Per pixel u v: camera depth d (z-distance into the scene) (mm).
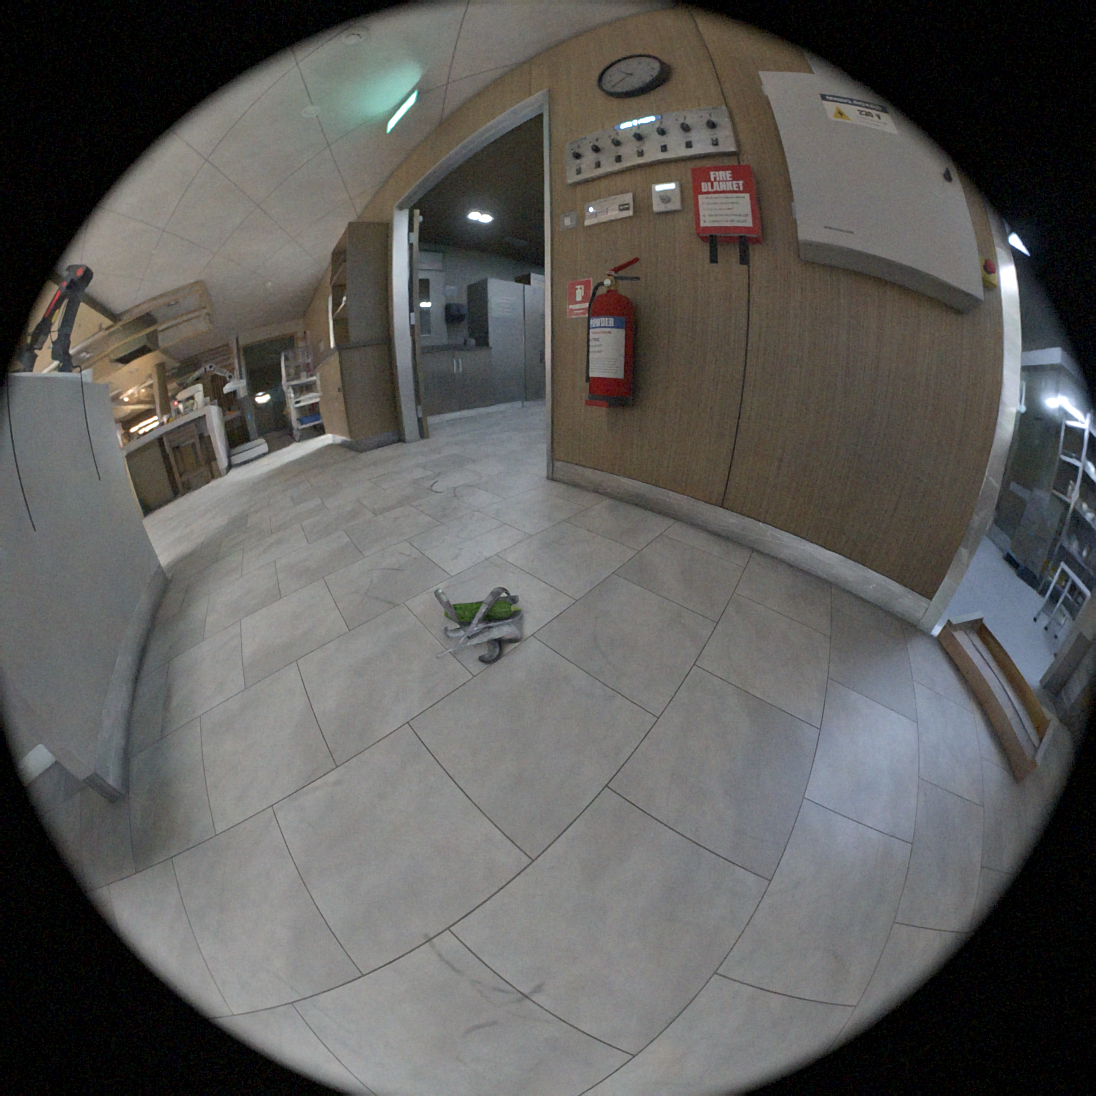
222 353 3919
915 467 443
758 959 108
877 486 556
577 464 1334
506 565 864
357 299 1649
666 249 660
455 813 340
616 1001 106
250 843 209
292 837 249
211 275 1226
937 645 447
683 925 187
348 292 1567
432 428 3012
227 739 346
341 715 454
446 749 427
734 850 262
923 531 470
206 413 2058
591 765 409
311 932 133
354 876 231
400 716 470
